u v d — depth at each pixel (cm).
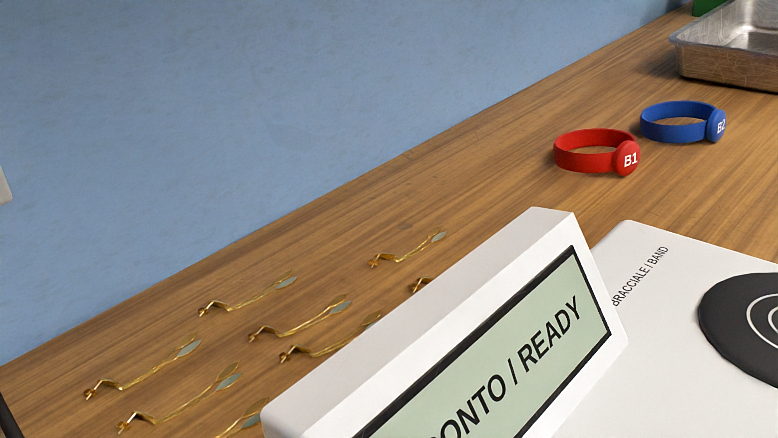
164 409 31.4
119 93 35.9
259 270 41.3
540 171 50.9
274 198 46.6
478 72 61.0
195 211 41.8
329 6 45.2
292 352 34.4
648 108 56.8
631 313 30.2
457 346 22.1
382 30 49.8
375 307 37.3
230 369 33.4
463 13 56.7
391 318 22.7
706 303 30.0
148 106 37.3
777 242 40.5
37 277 35.4
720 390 25.8
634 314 30.1
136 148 37.5
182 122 39.3
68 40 33.1
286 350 34.6
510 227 27.4
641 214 44.4
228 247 43.9
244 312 37.6
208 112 40.4
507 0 61.2
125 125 36.6
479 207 46.5
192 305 38.5
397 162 53.8
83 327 37.3
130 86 36.2
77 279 37.2
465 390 21.9
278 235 44.9
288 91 44.7
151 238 40.0
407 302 23.4
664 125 52.8
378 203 48.0
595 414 25.1
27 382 33.7
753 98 61.2
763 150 51.7
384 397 20.0
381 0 48.8
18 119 32.4
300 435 18.2
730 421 24.5
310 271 40.9
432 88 56.5
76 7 32.9
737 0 78.0
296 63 44.5
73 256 36.6
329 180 50.2
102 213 37.1
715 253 33.9
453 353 21.9
